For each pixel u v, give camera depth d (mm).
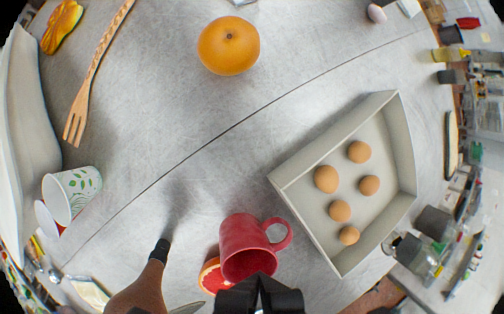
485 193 1114
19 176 58
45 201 107
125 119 219
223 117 255
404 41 308
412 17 304
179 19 204
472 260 678
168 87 227
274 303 73
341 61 278
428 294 1053
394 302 3444
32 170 90
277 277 344
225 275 205
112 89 202
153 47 206
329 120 294
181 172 256
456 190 1492
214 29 159
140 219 253
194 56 226
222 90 246
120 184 234
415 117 360
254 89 256
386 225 336
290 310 71
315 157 236
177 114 238
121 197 238
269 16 234
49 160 139
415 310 2752
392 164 354
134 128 225
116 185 232
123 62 197
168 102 231
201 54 181
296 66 263
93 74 180
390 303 3255
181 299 305
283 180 236
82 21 137
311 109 283
